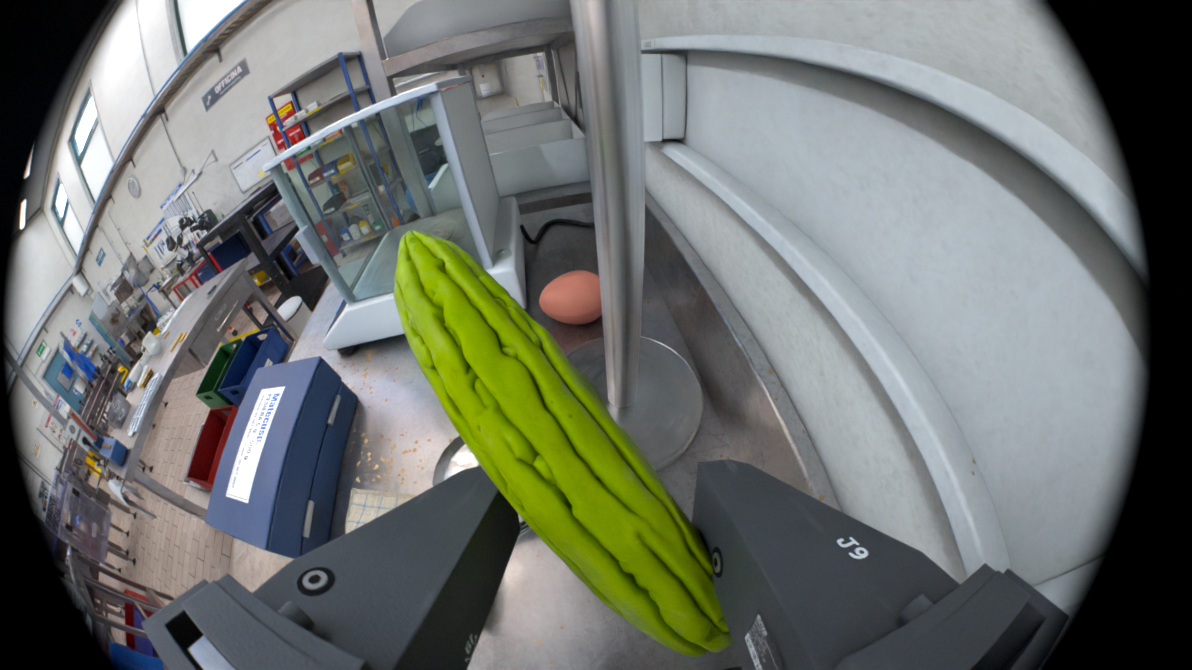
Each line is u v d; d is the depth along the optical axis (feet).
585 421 0.233
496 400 0.236
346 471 0.850
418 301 0.272
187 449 3.808
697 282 0.870
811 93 0.295
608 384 0.840
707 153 0.656
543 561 0.664
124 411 1.190
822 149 0.323
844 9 0.176
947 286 0.185
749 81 0.412
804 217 0.411
